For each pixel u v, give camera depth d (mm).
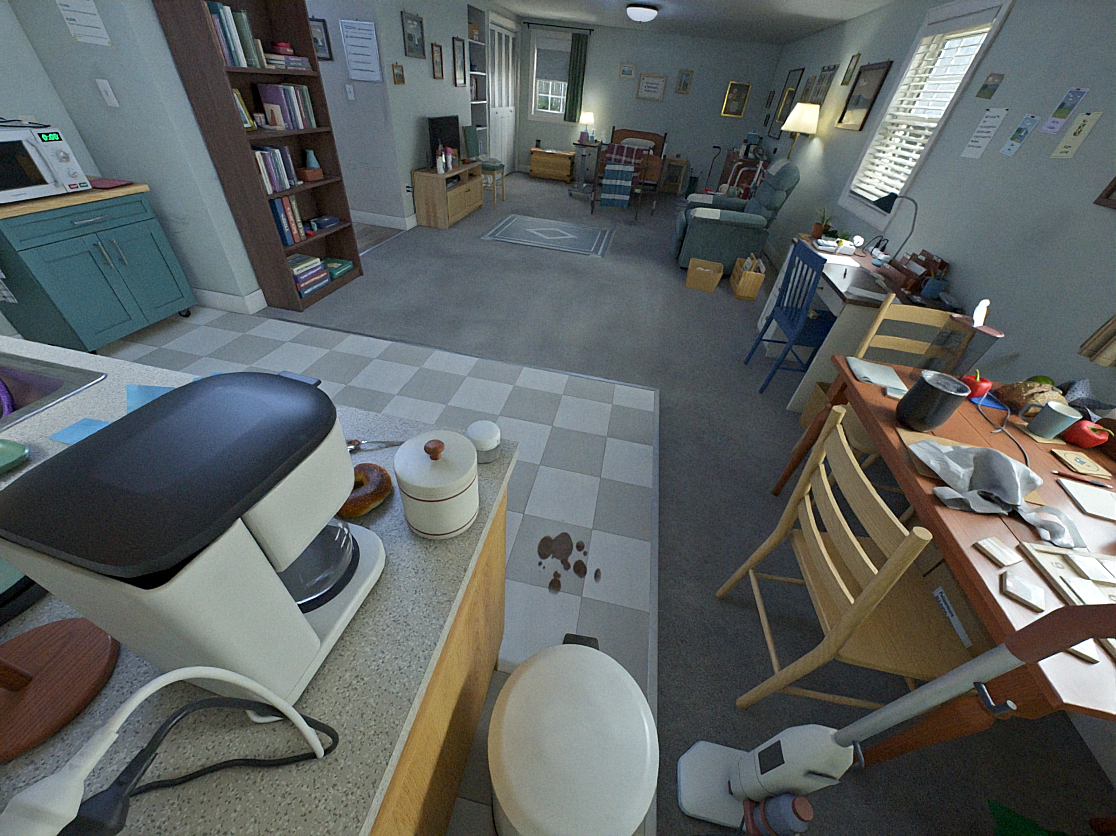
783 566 1704
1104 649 769
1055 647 470
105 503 299
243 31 2227
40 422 738
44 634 472
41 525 286
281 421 382
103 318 2259
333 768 418
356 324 2912
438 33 4518
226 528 315
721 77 6783
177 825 377
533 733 694
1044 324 1697
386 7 3633
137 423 363
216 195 2495
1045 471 1166
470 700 922
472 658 847
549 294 3638
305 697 461
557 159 7515
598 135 7592
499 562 945
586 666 788
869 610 858
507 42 7033
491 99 6365
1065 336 1609
